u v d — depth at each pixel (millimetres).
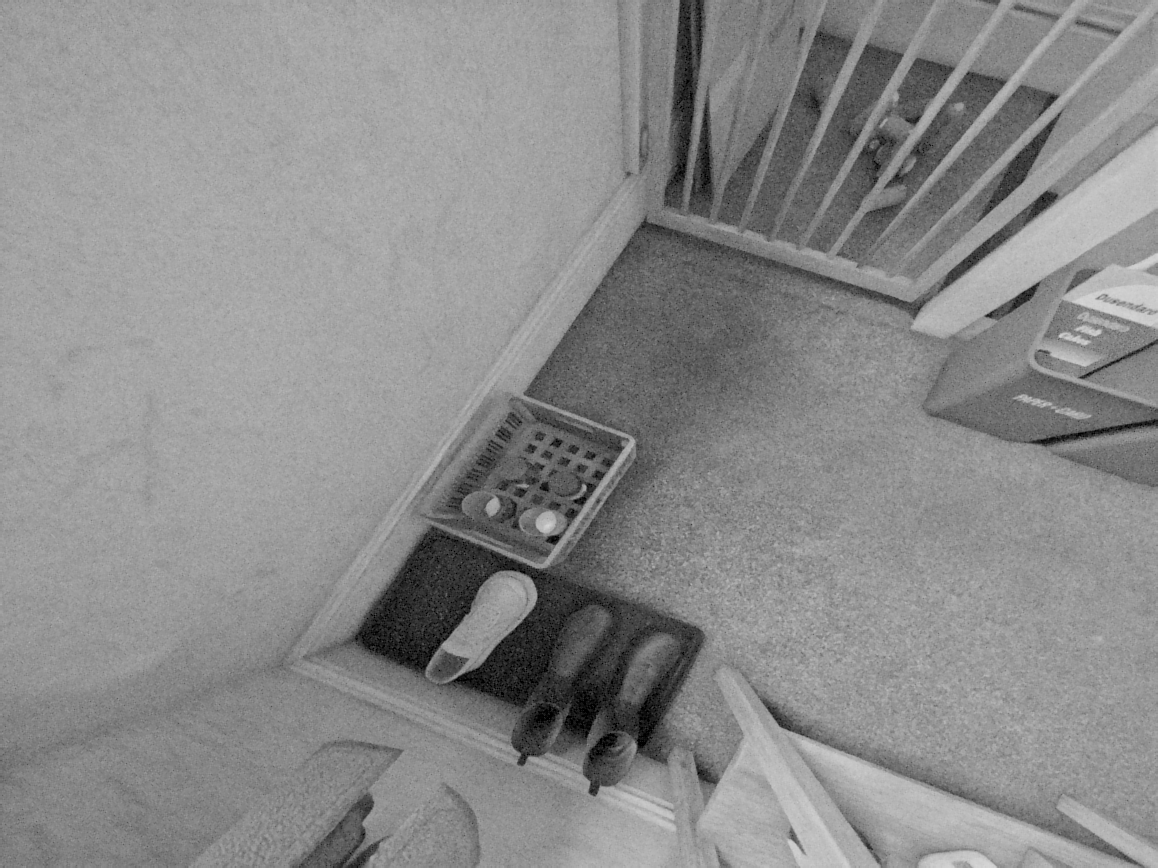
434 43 347
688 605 777
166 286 282
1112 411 611
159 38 224
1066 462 803
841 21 934
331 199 343
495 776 571
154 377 304
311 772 325
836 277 816
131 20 213
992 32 425
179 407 328
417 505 714
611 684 728
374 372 486
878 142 888
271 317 352
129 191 244
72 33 201
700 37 638
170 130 245
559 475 714
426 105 369
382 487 623
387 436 569
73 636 352
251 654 568
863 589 775
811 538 791
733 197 906
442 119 390
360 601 722
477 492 699
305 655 670
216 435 366
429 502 663
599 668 760
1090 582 768
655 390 843
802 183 908
